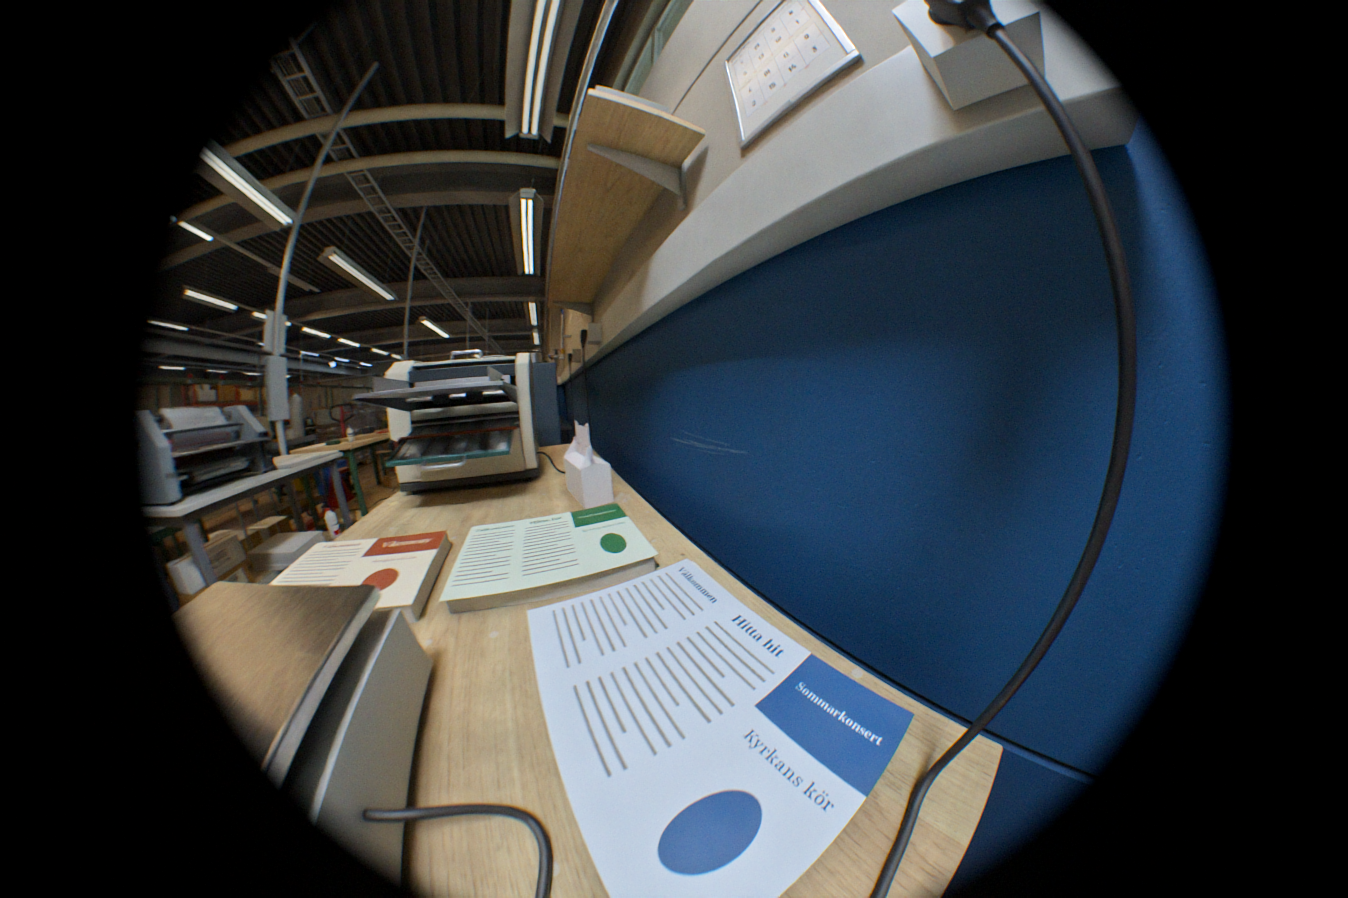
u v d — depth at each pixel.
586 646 0.180
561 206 0.548
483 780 0.054
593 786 0.064
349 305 3.896
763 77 0.222
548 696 0.124
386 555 0.234
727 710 0.122
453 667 0.139
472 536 0.344
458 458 0.469
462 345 12.744
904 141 0.099
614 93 0.333
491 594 0.227
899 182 0.132
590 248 0.800
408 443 0.462
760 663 0.161
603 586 0.306
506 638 0.195
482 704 0.115
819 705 0.113
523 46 0.383
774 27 0.157
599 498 0.574
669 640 0.193
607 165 0.430
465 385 0.415
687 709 0.125
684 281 0.399
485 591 0.229
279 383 0.658
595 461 0.585
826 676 0.135
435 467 0.416
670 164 0.447
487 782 0.054
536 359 1.565
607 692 0.136
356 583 0.160
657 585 0.274
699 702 0.130
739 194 0.263
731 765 0.081
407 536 0.298
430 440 0.498
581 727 0.104
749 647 0.179
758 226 0.249
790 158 0.190
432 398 0.527
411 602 0.174
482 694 0.124
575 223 0.639
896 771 0.055
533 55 0.436
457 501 0.538
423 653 0.123
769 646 0.177
